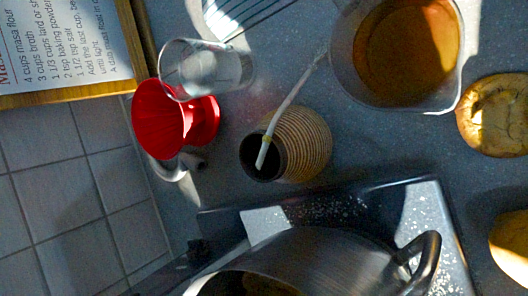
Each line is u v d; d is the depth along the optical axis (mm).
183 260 440
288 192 441
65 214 513
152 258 607
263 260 243
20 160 484
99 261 534
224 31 463
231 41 467
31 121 509
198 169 527
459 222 332
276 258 243
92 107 591
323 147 360
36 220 481
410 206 325
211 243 479
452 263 313
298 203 399
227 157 512
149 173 633
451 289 317
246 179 499
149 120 495
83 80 506
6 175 467
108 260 545
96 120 591
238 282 351
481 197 329
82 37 512
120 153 611
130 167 620
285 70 428
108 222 561
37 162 501
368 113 378
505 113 297
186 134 432
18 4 470
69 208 519
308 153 346
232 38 470
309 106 418
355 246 268
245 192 505
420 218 322
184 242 612
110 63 531
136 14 555
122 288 551
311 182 437
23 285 451
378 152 379
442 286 322
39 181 496
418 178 318
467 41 312
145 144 483
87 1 522
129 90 553
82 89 510
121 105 638
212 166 534
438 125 339
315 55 378
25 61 466
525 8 285
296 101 427
